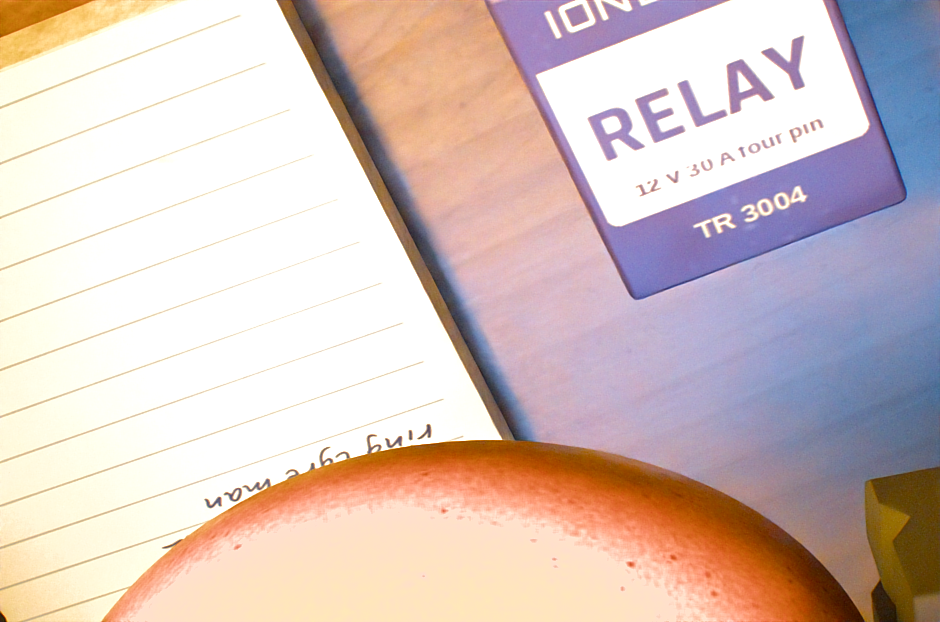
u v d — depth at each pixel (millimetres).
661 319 385
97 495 384
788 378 397
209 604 142
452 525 141
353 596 138
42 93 331
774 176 315
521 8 293
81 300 357
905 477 152
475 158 359
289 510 146
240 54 331
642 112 305
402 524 142
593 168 311
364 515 143
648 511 144
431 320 367
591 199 314
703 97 305
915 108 362
